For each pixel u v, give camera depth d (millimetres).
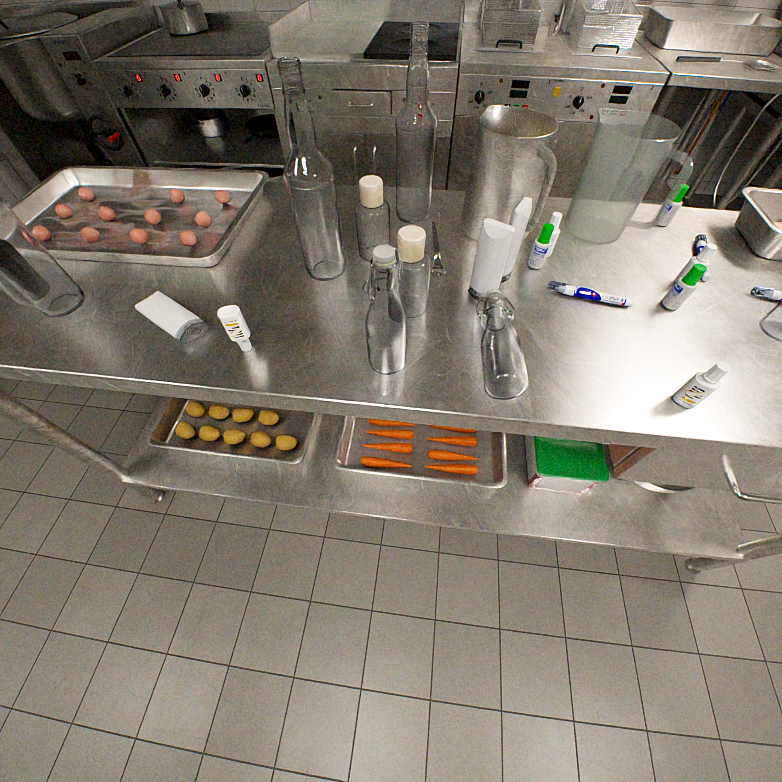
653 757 923
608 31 1583
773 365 527
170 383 521
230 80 1525
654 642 1069
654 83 1355
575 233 720
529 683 1020
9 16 1887
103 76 1559
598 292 596
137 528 1276
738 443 459
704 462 524
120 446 1459
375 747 947
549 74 1378
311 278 648
